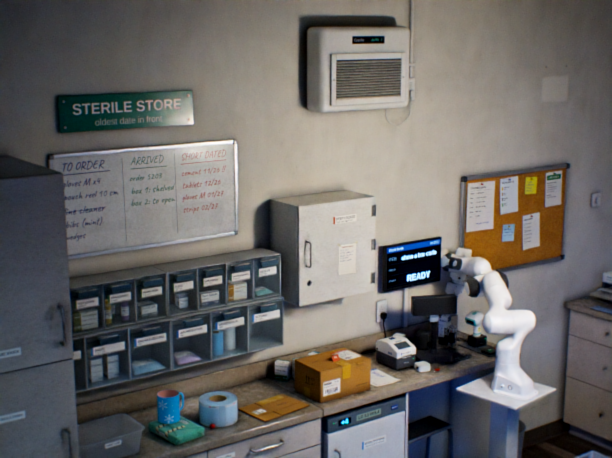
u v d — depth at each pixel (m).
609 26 5.863
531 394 4.497
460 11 5.125
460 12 5.126
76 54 3.929
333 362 4.541
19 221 3.314
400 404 4.686
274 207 4.584
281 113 4.569
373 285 4.772
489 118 5.395
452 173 5.302
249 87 4.440
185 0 4.172
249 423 4.227
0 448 3.419
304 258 4.489
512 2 5.341
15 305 3.359
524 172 5.612
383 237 5.087
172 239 4.331
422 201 5.206
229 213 4.484
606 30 5.853
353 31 4.547
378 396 4.576
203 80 4.293
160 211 4.270
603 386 5.934
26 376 3.429
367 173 4.945
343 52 4.533
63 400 3.530
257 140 4.516
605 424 5.959
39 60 3.844
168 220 4.302
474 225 5.452
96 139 4.045
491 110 5.393
